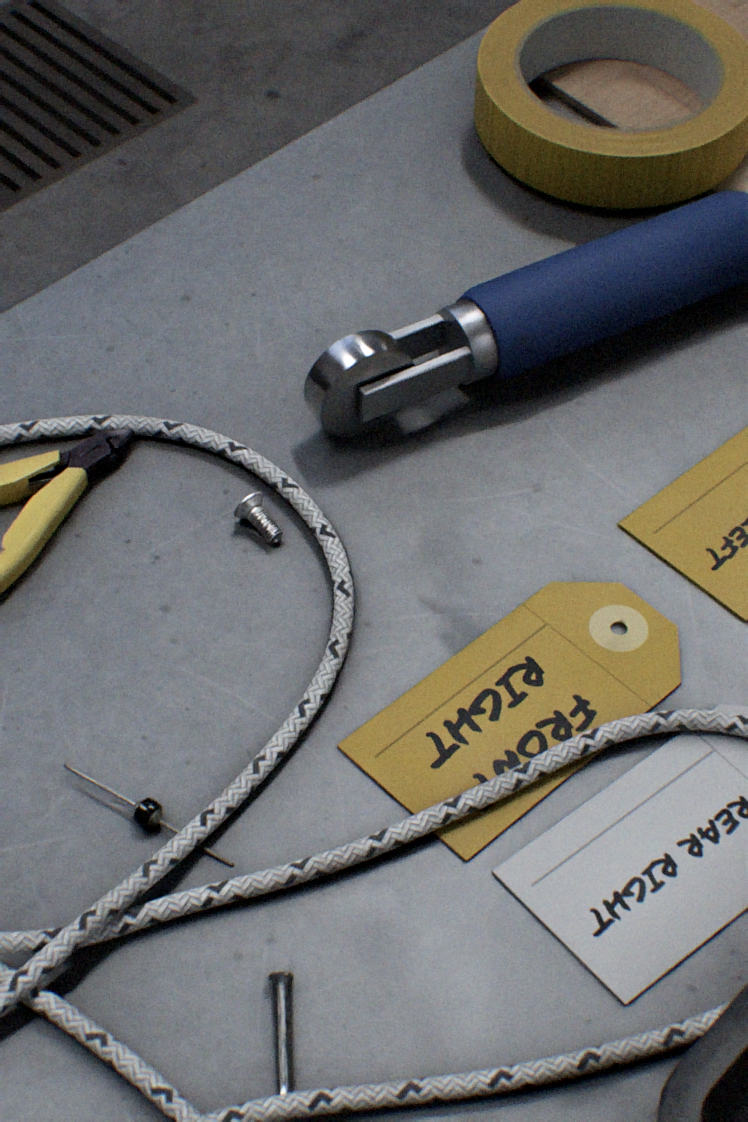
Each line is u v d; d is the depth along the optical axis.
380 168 0.806
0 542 0.679
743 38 0.815
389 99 0.833
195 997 0.574
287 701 0.640
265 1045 0.566
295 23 2.333
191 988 0.576
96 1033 0.559
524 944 0.587
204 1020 0.570
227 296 0.757
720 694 0.646
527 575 0.675
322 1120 0.552
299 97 2.247
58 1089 0.556
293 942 0.586
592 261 0.722
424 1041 0.567
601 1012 0.574
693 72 0.828
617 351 0.743
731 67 0.803
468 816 0.613
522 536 0.686
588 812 0.615
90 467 0.692
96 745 0.628
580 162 0.772
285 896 0.596
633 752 0.631
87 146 2.187
